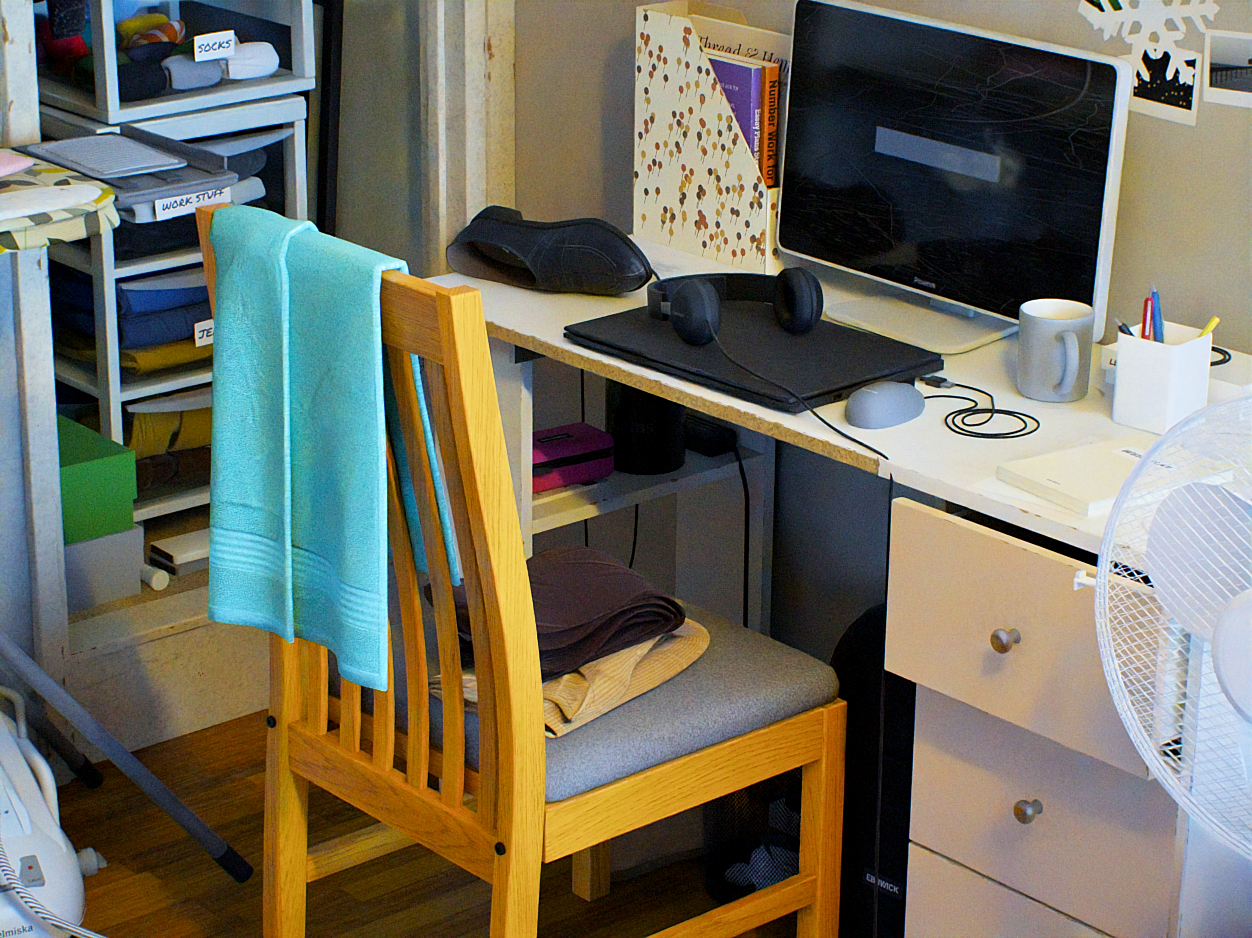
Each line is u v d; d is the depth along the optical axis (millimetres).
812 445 3076
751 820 3559
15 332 3716
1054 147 3249
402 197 4329
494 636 2883
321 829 3814
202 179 3397
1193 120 3241
